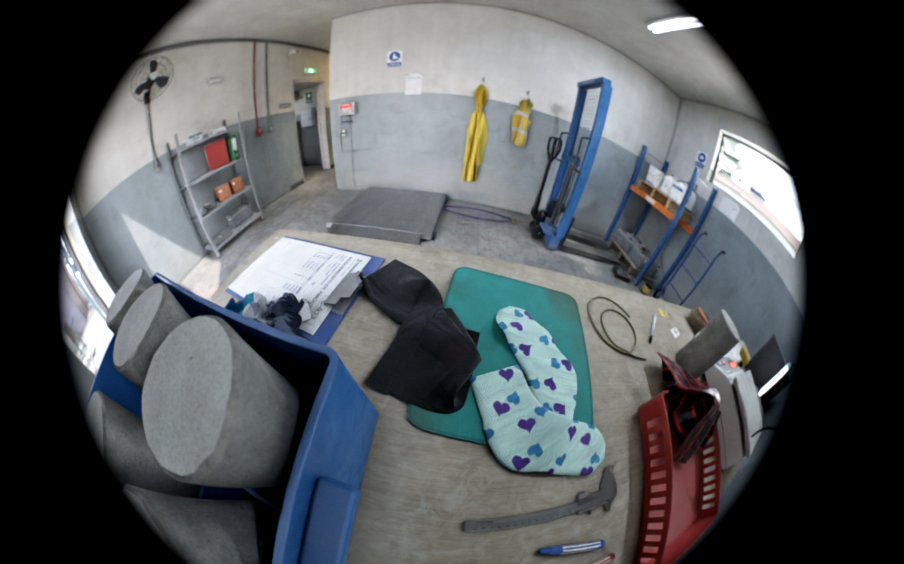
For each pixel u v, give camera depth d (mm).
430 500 157
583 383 264
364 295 372
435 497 160
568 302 393
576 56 1114
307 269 402
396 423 225
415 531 125
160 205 855
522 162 2350
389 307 346
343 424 120
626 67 889
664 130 1209
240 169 1917
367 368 276
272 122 2096
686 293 1345
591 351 311
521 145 2085
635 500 98
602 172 2084
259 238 2001
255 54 1000
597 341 326
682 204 1077
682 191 1083
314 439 81
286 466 76
